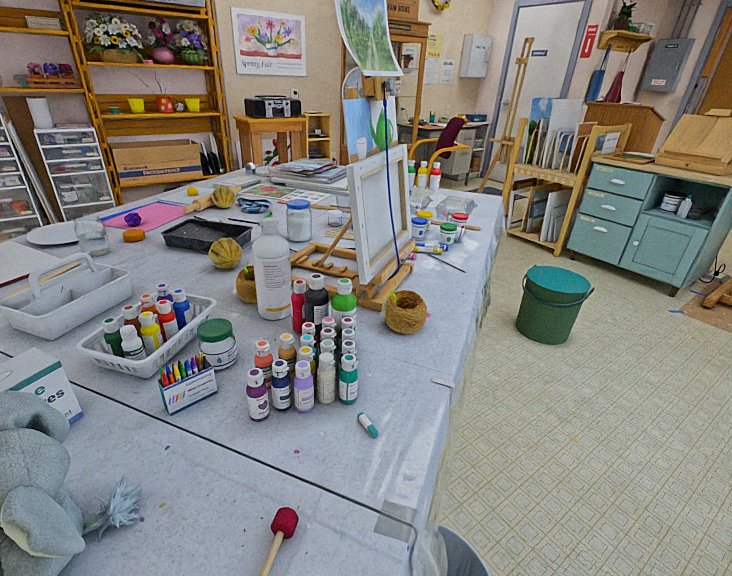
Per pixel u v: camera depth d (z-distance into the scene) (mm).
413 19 3878
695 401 1759
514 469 1421
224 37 3307
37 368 591
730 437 1584
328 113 3742
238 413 686
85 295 886
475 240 1459
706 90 3001
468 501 1308
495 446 1507
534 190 3270
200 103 3455
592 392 1789
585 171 2831
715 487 1384
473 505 1296
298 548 495
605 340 2154
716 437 1582
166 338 836
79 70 2697
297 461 605
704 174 2329
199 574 466
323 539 506
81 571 465
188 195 1839
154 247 1306
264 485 569
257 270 890
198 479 574
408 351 858
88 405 691
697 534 1236
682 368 1962
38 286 848
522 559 1155
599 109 3414
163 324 817
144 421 664
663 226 2517
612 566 1146
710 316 2415
